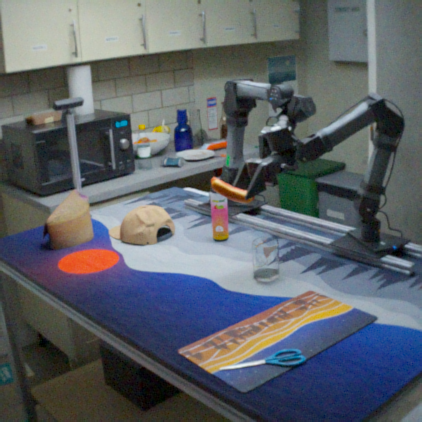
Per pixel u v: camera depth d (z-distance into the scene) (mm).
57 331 2796
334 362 1290
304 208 4026
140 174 2850
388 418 2412
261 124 4028
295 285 1672
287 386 1218
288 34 3564
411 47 2995
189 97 3579
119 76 3228
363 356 1302
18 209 2782
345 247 1815
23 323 3145
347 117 1715
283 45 4015
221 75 3709
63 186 2617
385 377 1217
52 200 2528
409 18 2938
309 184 3952
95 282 1764
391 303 1529
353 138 4072
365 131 3981
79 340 2706
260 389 1215
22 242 2119
